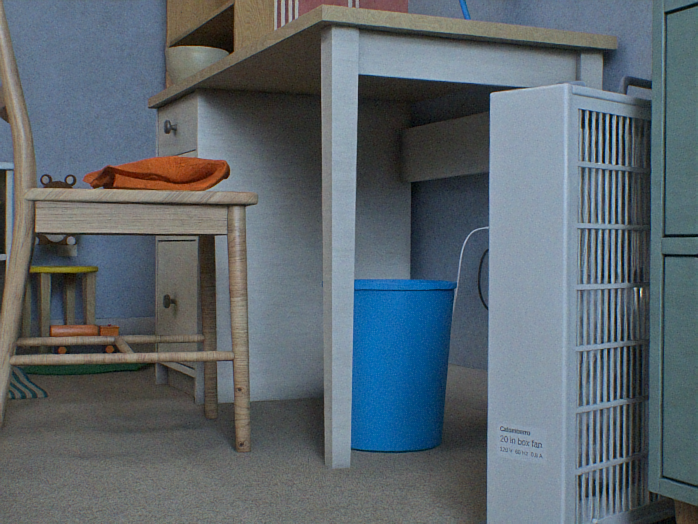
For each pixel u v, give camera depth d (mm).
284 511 1453
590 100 1204
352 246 1736
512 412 1223
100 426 2126
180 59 2620
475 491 1578
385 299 1842
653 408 1142
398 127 2622
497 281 1238
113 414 2278
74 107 3932
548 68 1903
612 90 1958
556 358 1179
